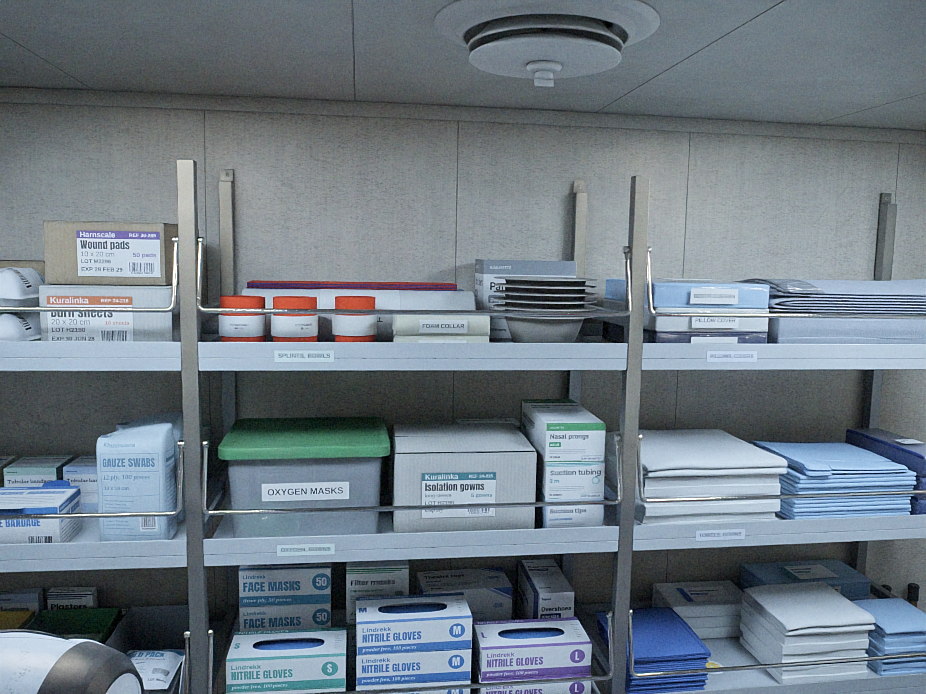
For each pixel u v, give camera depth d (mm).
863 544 2113
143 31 1254
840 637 1720
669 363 1530
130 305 1404
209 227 1799
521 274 1756
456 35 1214
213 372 1841
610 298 1821
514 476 1549
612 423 2003
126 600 1879
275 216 1817
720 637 1927
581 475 1566
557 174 1901
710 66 1413
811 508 1673
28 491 1510
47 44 1339
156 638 1782
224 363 1405
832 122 1942
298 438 1565
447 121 1847
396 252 1868
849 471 1671
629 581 1574
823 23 1140
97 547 1413
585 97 1715
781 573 2007
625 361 1516
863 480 1679
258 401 1865
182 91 1727
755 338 1597
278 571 1685
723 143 1952
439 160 1856
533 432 1668
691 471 1601
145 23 1209
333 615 1869
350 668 1718
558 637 1646
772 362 1561
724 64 1396
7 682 507
